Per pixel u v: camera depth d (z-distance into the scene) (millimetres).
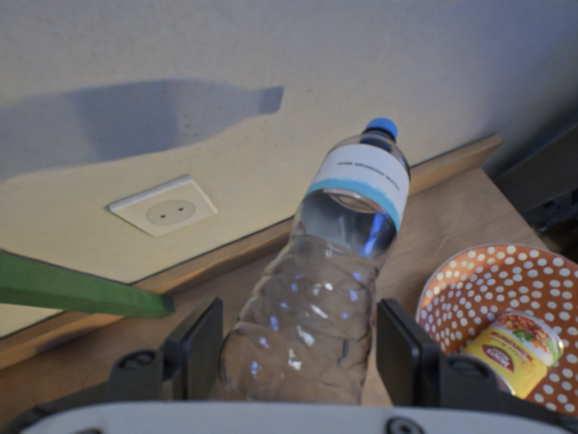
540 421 62
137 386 66
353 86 264
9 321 406
